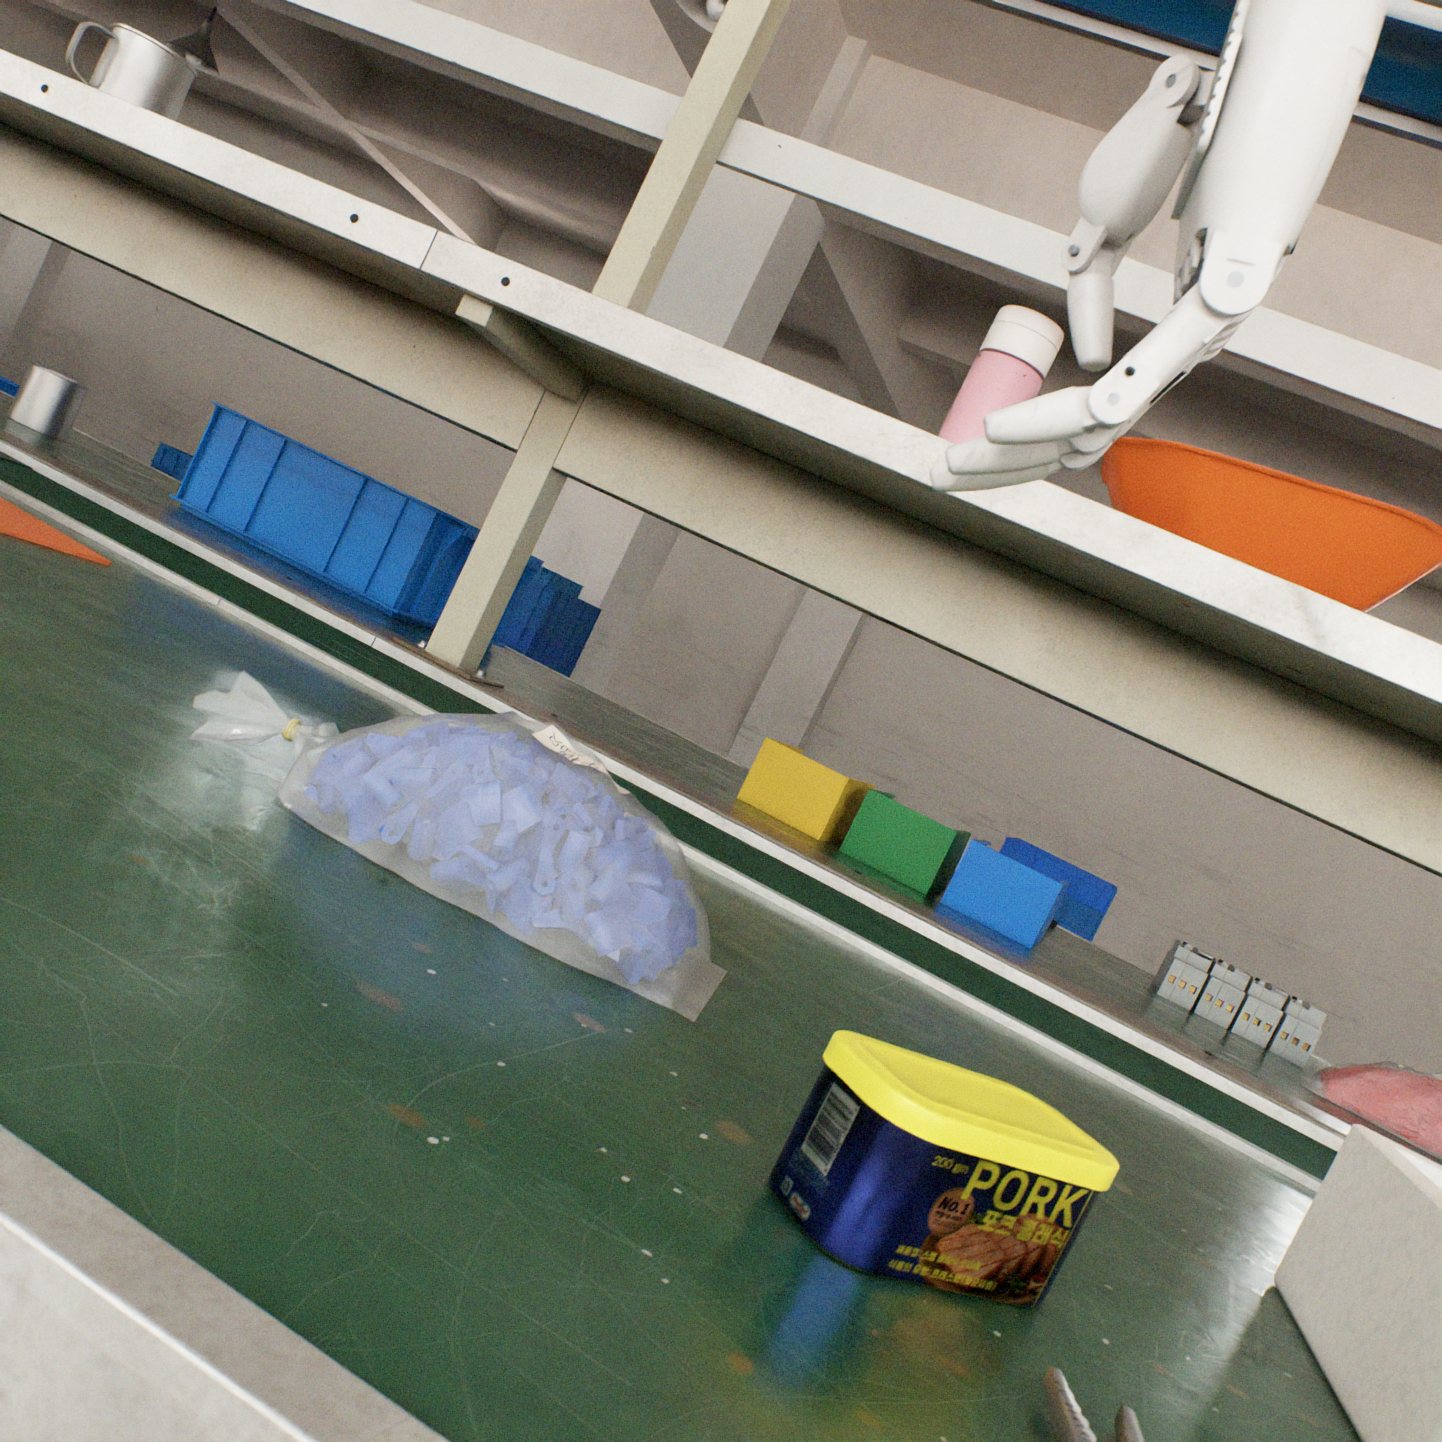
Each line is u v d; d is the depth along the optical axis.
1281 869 9.966
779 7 1.245
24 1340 0.215
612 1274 0.297
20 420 1.861
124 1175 0.247
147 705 0.610
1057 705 10.466
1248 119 0.313
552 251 11.854
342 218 1.084
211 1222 0.246
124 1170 0.249
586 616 5.716
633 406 1.234
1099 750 10.362
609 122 1.309
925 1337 0.342
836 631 10.718
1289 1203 0.729
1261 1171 0.782
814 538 1.181
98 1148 0.252
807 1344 0.308
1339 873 9.861
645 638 11.392
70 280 13.199
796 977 0.698
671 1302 0.298
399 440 12.130
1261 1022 1.525
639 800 1.080
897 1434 0.288
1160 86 0.392
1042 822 10.439
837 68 5.907
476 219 11.562
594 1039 0.448
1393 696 0.943
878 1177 0.361
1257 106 0.312
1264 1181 0.756
